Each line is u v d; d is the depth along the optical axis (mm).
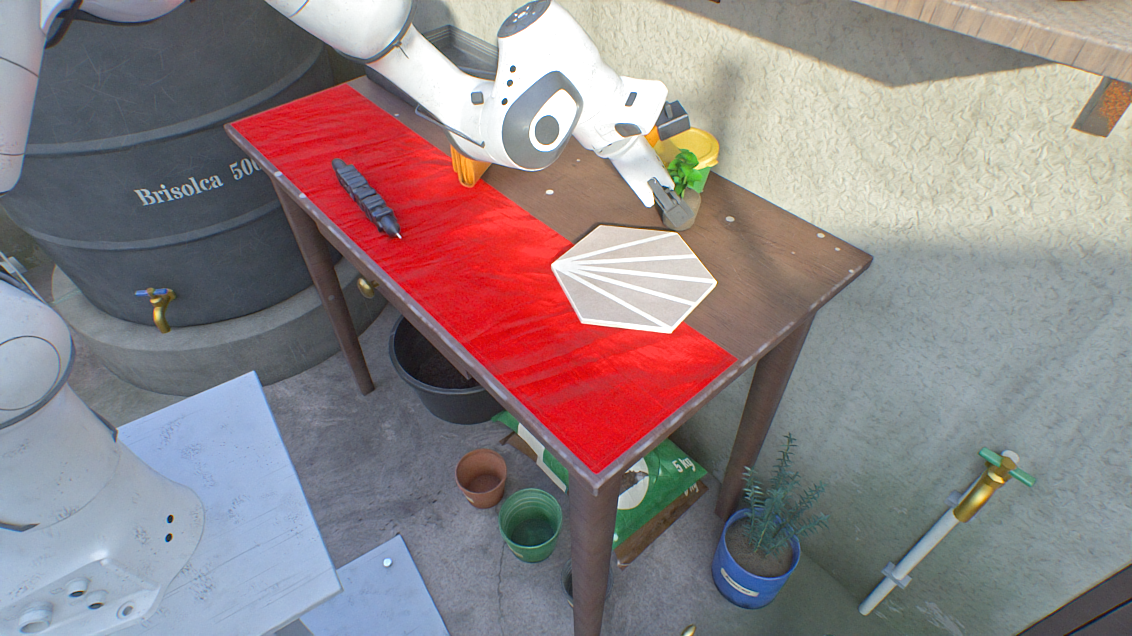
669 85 1042
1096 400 781
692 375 759
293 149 1112
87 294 1642
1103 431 794
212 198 1414
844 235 932
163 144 1287
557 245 926
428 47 720
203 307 1608
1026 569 988
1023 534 960
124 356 1651
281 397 1743
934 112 755
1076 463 841
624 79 771
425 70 724
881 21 749
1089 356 762
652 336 802
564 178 1044
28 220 1422
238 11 1251
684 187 887
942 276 849
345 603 1355
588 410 727
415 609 1344
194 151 1328
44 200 1337
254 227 1521
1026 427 868
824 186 916
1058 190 700
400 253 919
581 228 954
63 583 579
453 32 1363
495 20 1309
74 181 1293
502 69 701
